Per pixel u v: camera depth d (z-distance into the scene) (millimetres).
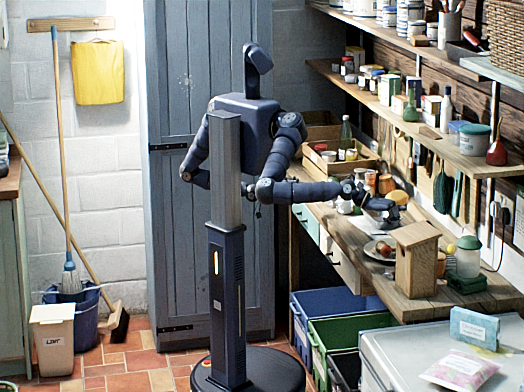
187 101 4579
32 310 4667
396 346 2989
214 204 3817
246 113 3722
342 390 4027
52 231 5100
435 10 3939
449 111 3564
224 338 3910
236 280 3842
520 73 2650
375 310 4630
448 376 2713
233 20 4529
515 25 2633
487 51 3204
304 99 5241
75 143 5009
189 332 4881
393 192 4139
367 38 4843
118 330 4993
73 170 5043
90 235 5155
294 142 3624
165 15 4451
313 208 4232
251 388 3983
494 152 3164
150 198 4680
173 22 4466
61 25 4815
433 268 3234
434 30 3612
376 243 3696
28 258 5106
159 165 4619
